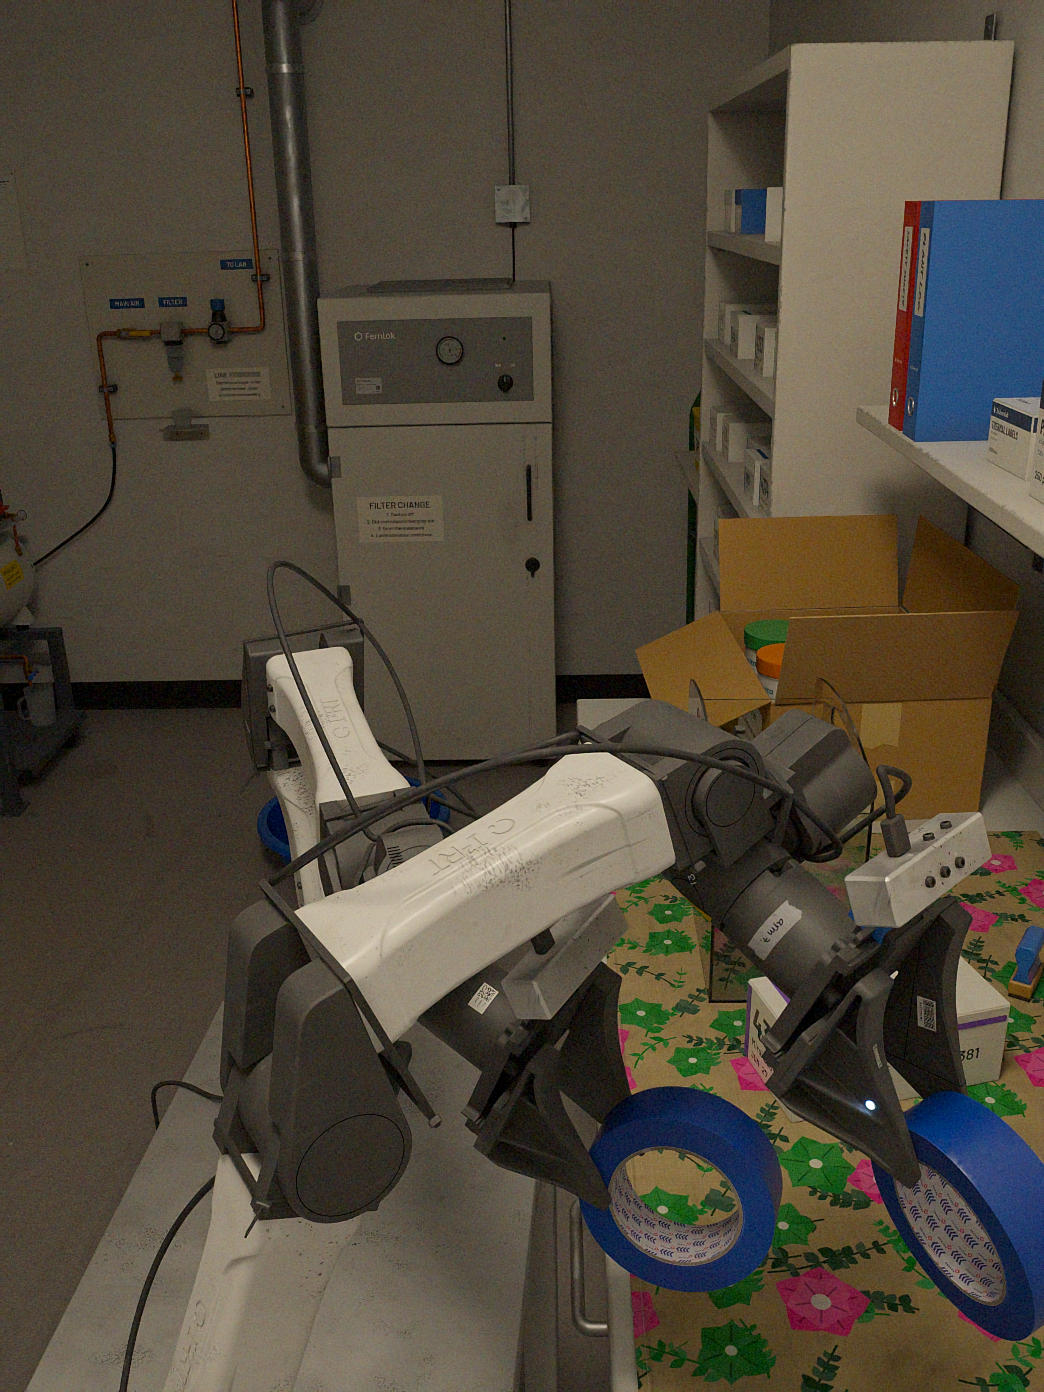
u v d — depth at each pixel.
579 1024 0.772
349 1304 0.939
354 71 3.653
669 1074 1.125
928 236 1.373
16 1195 2.243
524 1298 0.943
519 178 3.752
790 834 0.696
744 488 2.293
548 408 3.425
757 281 2.672
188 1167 1.079
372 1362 0.890
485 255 3.837
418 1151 1.091
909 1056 0.682
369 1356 0.895
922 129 1.705
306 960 0.597
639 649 1.849
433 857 0.606
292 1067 0.541
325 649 0.977
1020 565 1.722
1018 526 1.111
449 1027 0.752
